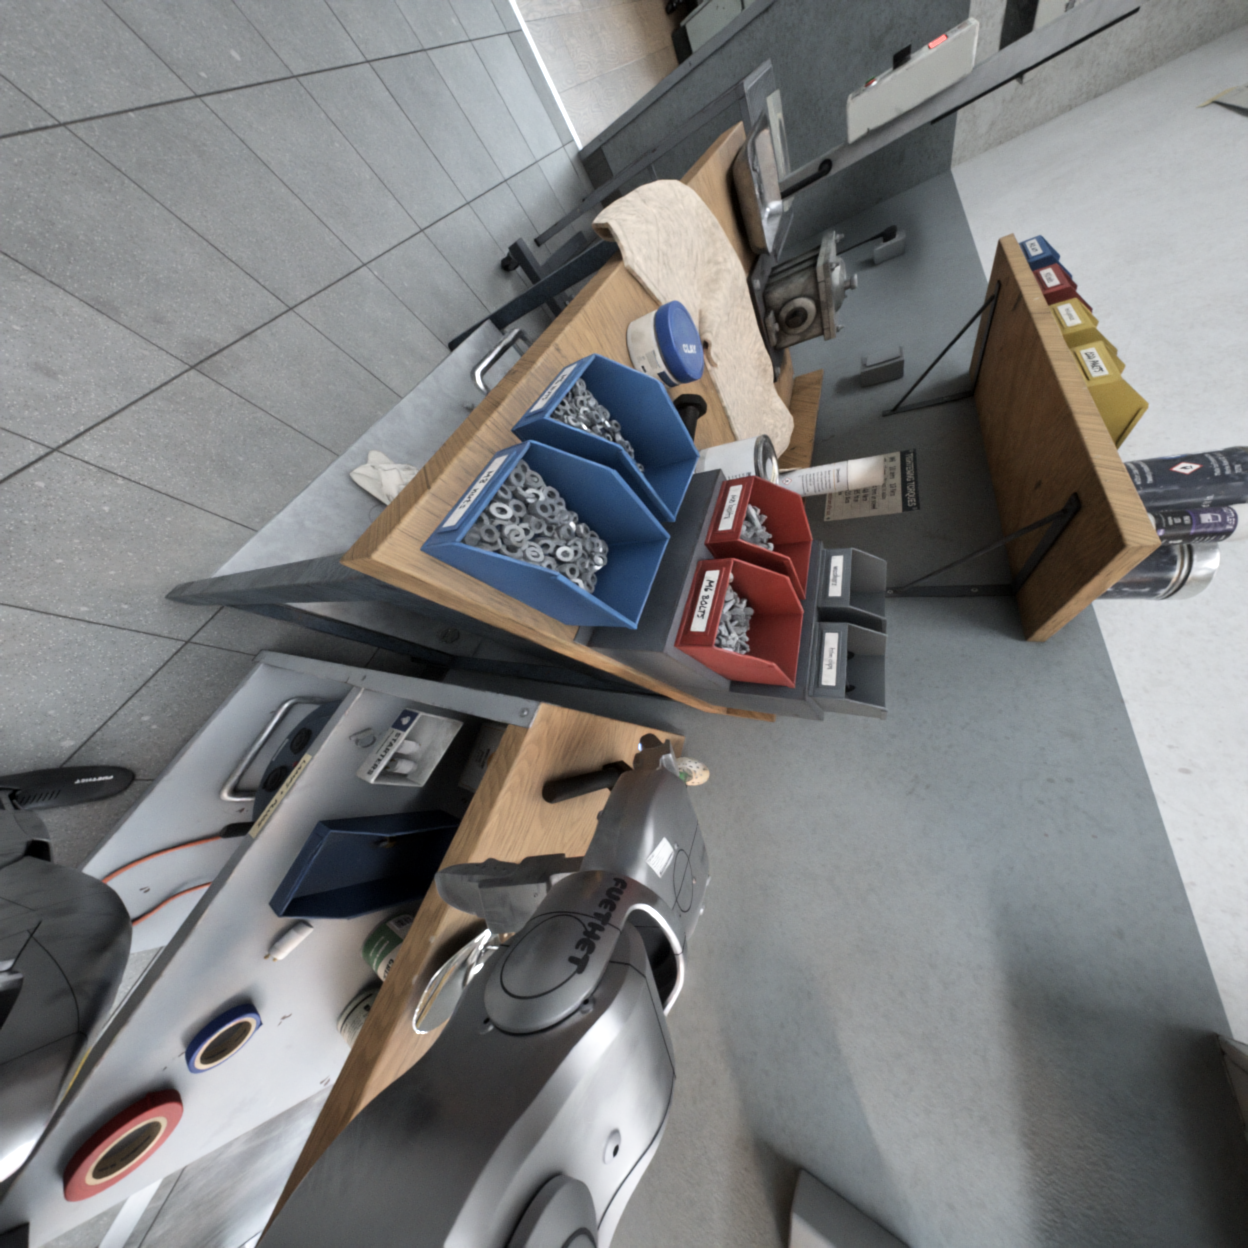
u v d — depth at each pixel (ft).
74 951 0.860
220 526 2.370
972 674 1.572
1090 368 1.290
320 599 1.152
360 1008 1.555
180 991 1.198
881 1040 1.145
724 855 1.598
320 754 1.497
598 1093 0.281
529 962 0.356
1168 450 1.727
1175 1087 0.912
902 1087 1.082
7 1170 0.625
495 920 0.556
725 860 1.586
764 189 2.219
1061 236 2.947
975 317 2.044
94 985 0.796
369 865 1.631
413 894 1.593
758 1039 1.257
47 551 1.877
